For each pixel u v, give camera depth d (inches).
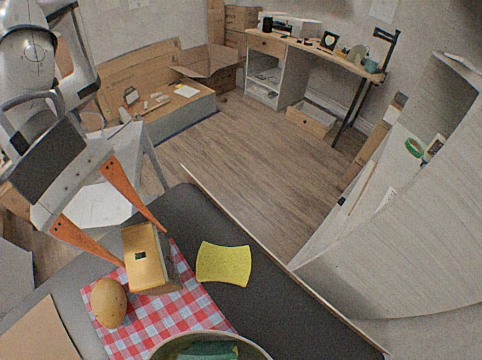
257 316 10.44
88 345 7.61
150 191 49.38
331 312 10.39
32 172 3.38
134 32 54.06
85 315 9.02
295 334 9.57
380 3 33.62
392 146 22.49
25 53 3.01
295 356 8.59
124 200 17.05
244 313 10.56
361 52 37.72
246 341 7.52
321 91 74.47
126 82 63.91
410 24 30.85
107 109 64.24
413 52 36.09
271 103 71.37
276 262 12.49
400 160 20.86
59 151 4.04
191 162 55.83
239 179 52.72
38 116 4.83
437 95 18.17
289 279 11.96
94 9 37.06
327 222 41.84
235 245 13.45
